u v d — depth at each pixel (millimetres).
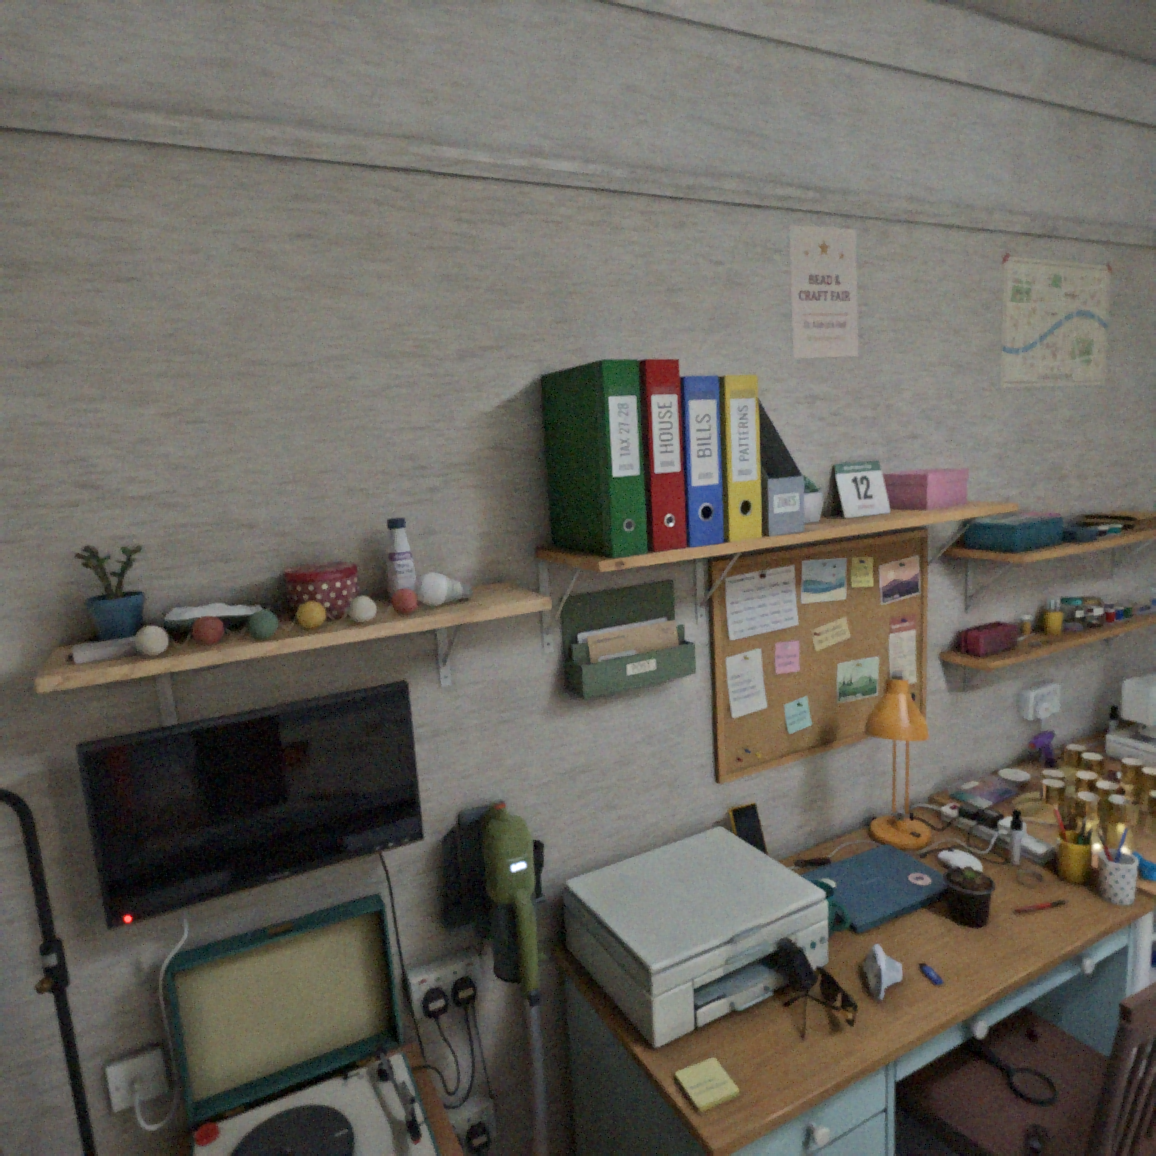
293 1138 1238
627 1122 1484
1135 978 1804
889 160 1893
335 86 1310
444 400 1457
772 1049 1354
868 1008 1435
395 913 1455
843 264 1863
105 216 1184
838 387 1902
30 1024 1263
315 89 1296
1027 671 2389
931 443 2076
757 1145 1252
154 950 1336
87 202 1172
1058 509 2366
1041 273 2201
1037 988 1576
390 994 1462
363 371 1384
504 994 1666
